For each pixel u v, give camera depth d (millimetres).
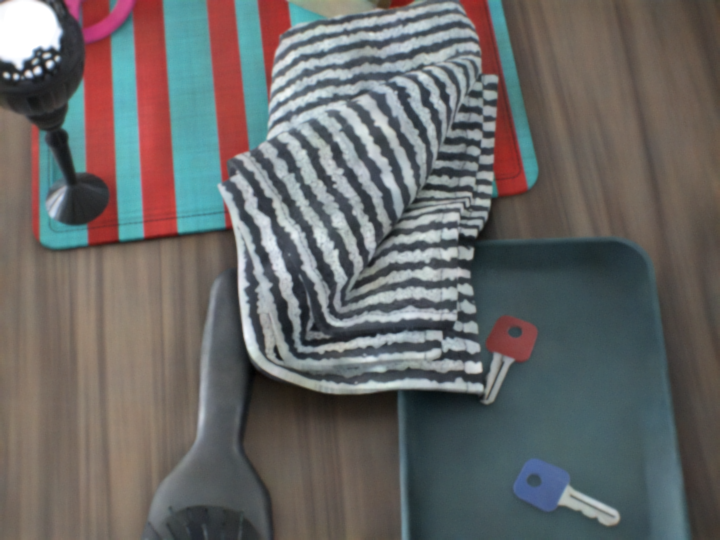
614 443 715
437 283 721
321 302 721
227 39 855
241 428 714
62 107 726
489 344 743
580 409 725
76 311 767
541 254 760
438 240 733
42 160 814
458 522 697
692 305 758
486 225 788
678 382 736
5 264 784
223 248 785
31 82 681
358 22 816
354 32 811
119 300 770
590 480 706
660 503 695
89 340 758
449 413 726
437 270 725
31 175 813
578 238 755
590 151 811
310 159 744
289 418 732
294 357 726
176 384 744
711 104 825
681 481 685
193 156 812
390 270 731
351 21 817
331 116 751
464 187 774
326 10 855
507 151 808
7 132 829
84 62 699
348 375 721
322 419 731
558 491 701
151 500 711
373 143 746
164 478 703
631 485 704
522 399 729
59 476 719
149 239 789
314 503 708
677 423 724
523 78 838
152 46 854
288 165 743
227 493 693
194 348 754
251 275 741
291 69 806
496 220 789
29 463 723
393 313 715
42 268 782
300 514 705
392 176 744
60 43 676
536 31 856
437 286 720
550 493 701
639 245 753
